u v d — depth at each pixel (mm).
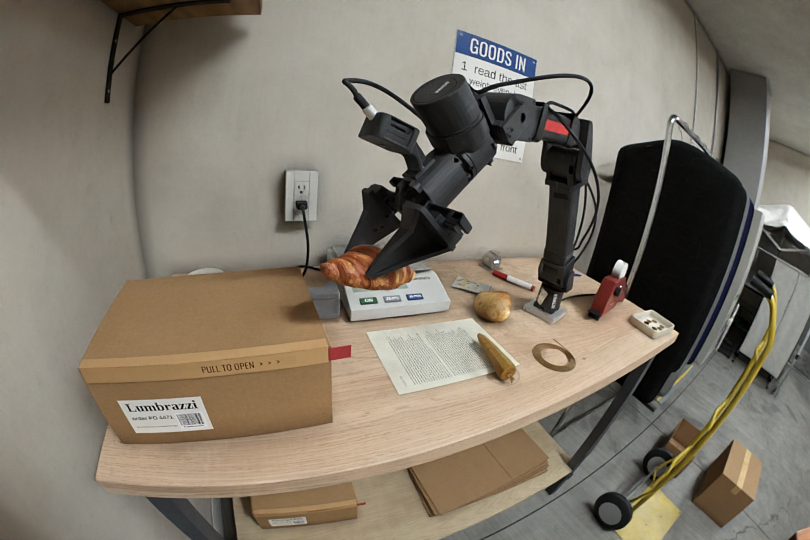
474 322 667
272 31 540
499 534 903
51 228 256
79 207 333
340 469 322
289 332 344
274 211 737
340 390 446
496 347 544
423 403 442
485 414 429
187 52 482
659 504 885
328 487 760
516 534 897
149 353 261
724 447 1087
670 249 869
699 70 1160
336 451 346
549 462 1020
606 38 842
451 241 295
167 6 321
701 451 1121
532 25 739
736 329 2655
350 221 826
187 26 449
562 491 1074
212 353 284
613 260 1113
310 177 697
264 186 701
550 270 666
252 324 346
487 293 678
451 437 386
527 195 1013
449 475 940
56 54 161
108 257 451
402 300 652
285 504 679
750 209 774
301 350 317
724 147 1703
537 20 735
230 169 651
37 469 132
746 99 1235
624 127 1068
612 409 848
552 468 991
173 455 277
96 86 304
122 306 320
